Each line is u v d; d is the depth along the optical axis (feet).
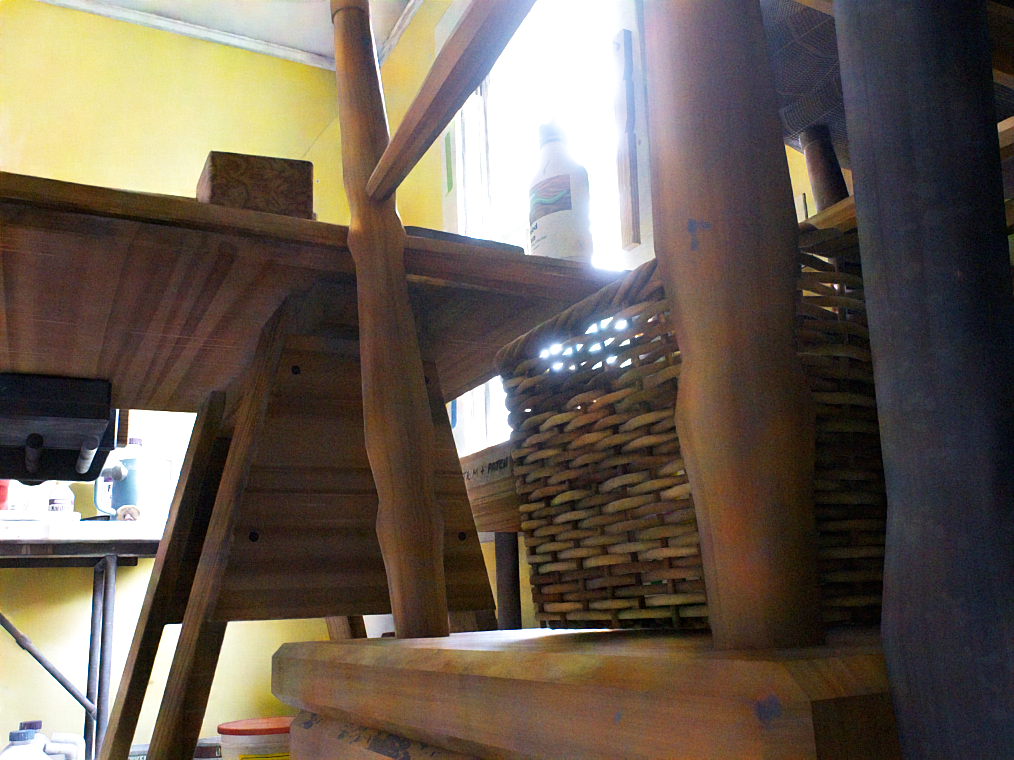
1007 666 0.518
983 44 0.585
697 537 1.152
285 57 10.750
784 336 0.818
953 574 0.536
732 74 0.830
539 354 1.495
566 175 2.813
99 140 9.555
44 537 6.626
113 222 2.099
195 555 3.537
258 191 2.340
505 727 0.890
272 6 10.080
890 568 0.575
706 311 0.818
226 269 2.291
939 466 0.551
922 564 0.549
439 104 1.513
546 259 2.608
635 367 1.275
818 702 0.584
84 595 8.527
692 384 0.826
